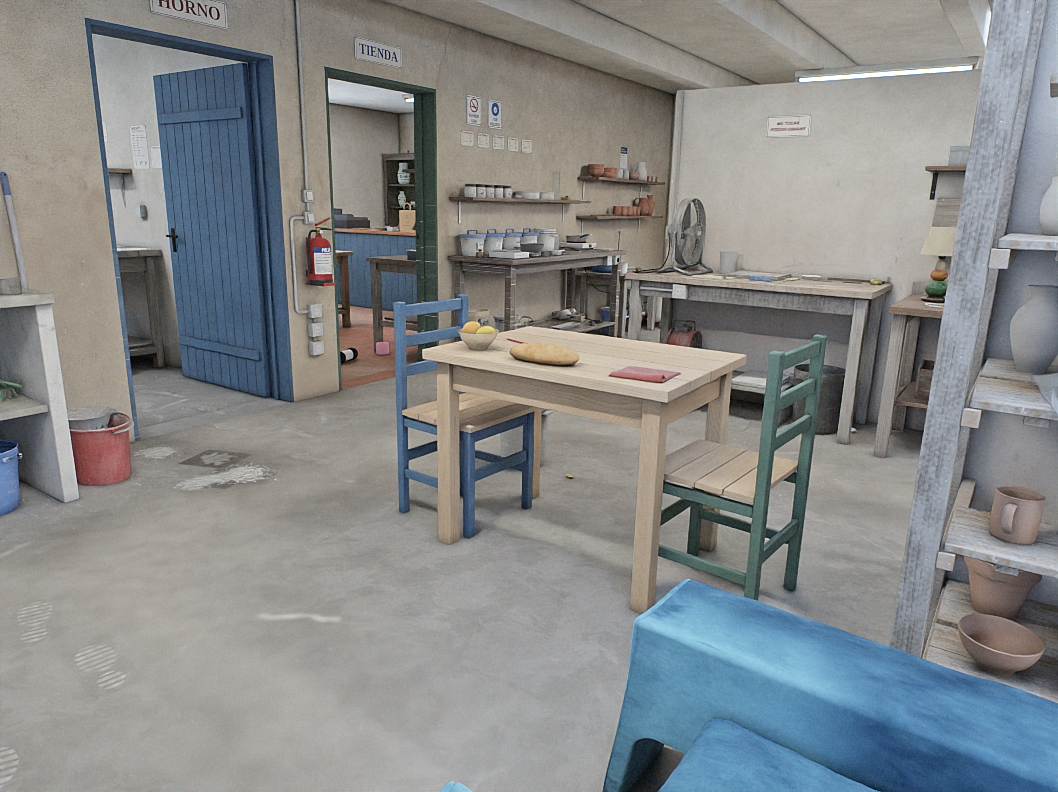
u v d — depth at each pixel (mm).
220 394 4821
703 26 5243
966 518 1588
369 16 4688
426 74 5180
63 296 3470
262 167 4357
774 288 4089
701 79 6436
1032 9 1223
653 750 1670
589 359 2496
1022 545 1464
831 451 3941
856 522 3050
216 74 4390
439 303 3007
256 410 4475
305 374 4720
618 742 1513
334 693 1926
